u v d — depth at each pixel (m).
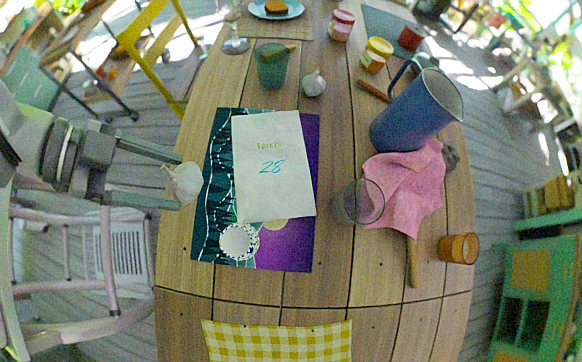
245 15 0.521
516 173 1.339
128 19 1.555
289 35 0.500
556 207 0.692
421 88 0.254
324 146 0.429
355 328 0.351
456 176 0.436
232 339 0.336
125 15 1.588
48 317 0.811
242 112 0.436
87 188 0.143
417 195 0.380
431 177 0.403
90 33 1.538
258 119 0.432
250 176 0.392
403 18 0.589
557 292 0.391
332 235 0.390
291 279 0.369
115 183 1.127
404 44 0.510
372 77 0.484
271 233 0.384
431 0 1.422
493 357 0.719
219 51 0.481
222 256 0.371
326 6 0.563
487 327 0.990
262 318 0.350
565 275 0.365
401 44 0.520
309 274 0.373
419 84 0.257
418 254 0.389
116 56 0.948
